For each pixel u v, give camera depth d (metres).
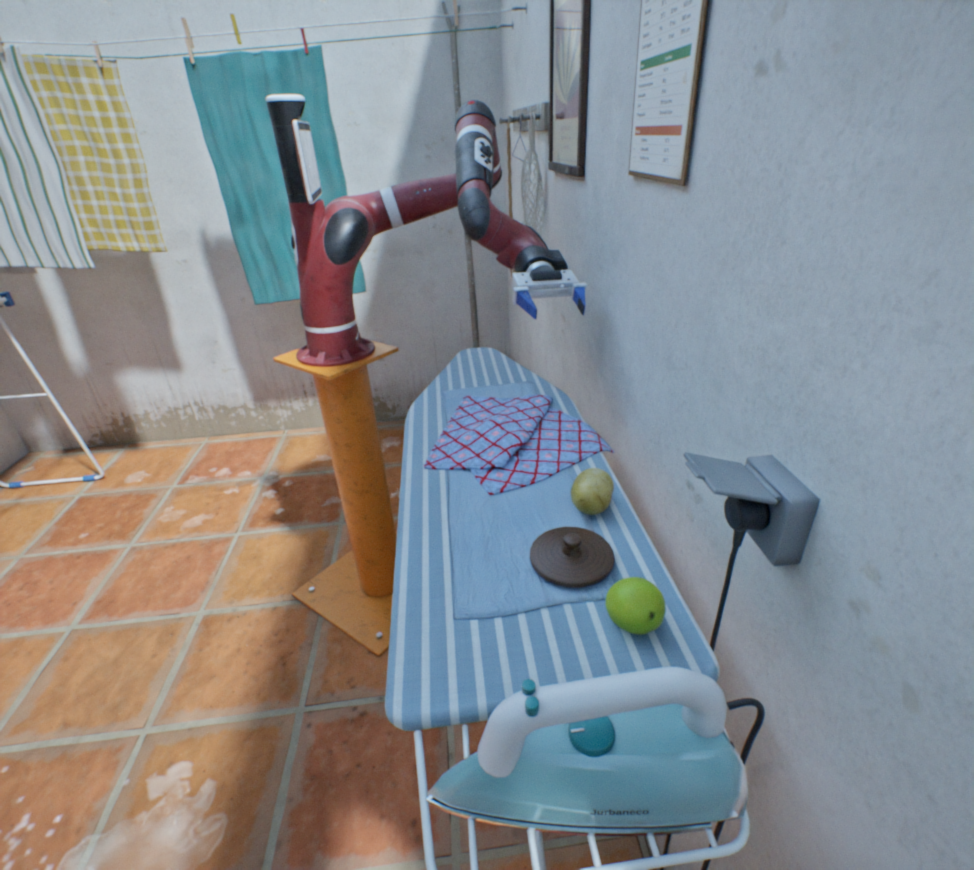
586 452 0.998
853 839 0.516
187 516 2.304
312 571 1.985
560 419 1.115
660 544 0.949
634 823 0.467
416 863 1.179
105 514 2.336
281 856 1.199
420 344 2.822
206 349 2.695
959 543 0.377
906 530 0.421
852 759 0.506
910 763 0.438
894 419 0.422
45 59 1.799
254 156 2.012
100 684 1.597
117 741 1.443
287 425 2.955
